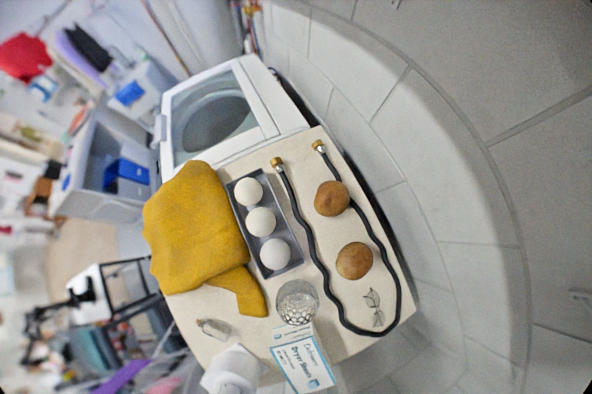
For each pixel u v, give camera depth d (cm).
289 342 20.8
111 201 79.5
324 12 24.1
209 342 24.6
